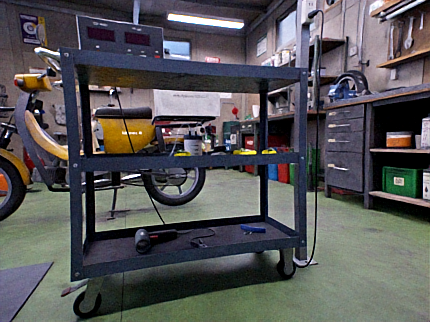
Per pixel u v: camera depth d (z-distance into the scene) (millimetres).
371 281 1210
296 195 1362
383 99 2228
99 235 1290
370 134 2345
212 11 5449
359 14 3312
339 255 1452
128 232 1323
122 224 2020
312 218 2100
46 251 1594
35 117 2282
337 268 1312
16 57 5104
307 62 1316
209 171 5310
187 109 2213
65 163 2190
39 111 2279
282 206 2470
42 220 2210
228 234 1316
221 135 6181
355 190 2472
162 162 1001
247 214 2213
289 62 3852
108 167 953
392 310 1026
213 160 1054
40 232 1925
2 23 5044
